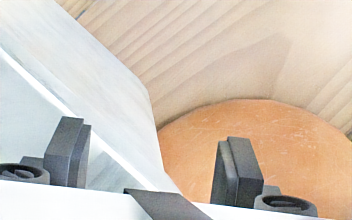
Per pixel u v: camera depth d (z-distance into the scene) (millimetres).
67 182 202
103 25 452
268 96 460
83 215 140
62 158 199
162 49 454
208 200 421
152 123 382
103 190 424
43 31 350
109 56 436
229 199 203
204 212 154
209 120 444
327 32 454
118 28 452
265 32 454
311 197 424
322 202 426
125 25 452
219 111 446
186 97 459
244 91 459
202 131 441
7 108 455
